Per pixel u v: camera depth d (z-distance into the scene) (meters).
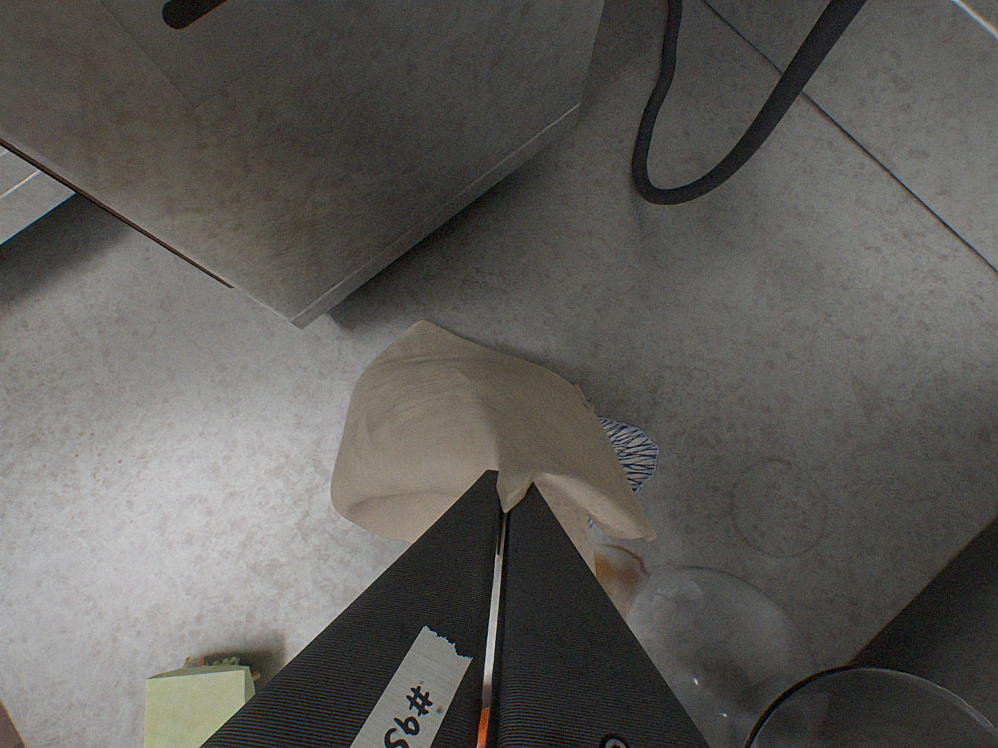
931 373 0.329
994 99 0.281
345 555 0.314
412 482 0.149
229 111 0.156
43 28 0.110
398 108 0.206
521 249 0.350
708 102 0.370
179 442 0.329
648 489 0.318
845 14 0.169
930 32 0.285
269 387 0.335
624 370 0.333
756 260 0.346
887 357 0.331
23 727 0.299
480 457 0.113
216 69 0.142
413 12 0.172
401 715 0.054
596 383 0.332
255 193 0.191
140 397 0.335
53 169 0.136
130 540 0.318
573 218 0.354
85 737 0.297
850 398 0.327
